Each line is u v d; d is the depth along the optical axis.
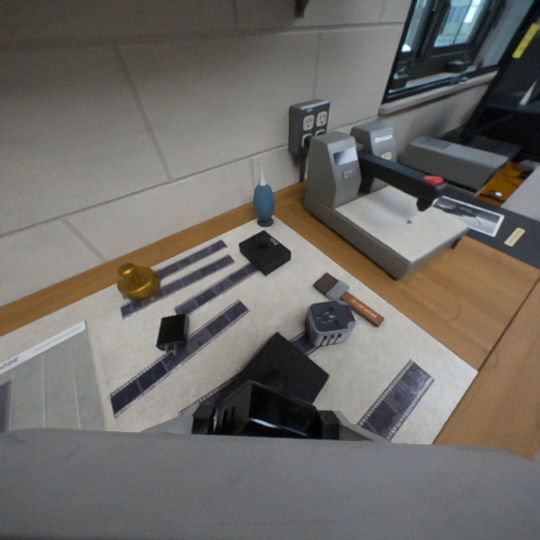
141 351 0.318
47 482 0.052
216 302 0.371
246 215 0.542
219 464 0.062
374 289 0.377
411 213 0.428
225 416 0.119
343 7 0.426
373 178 0.460
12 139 0.278
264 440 0.075
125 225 0.430
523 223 0.573
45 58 0.256
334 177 0.407
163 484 0.054
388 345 0.311
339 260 0.426
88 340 0.332
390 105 0.686
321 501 0.051
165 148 0.390
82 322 0.351
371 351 0.306
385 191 0.488
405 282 0.384
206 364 0.302
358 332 0.325
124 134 0.343
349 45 0.485
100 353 0.316
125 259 0.450
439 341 0.312
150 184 0.411
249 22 0.352
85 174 0.344
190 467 0.060
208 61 0.351
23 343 0.333
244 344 0.319
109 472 0.056
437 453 0.072
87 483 0.053
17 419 0.266
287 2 0.366
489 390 0.268
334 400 0.267
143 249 0.469
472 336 0.315
